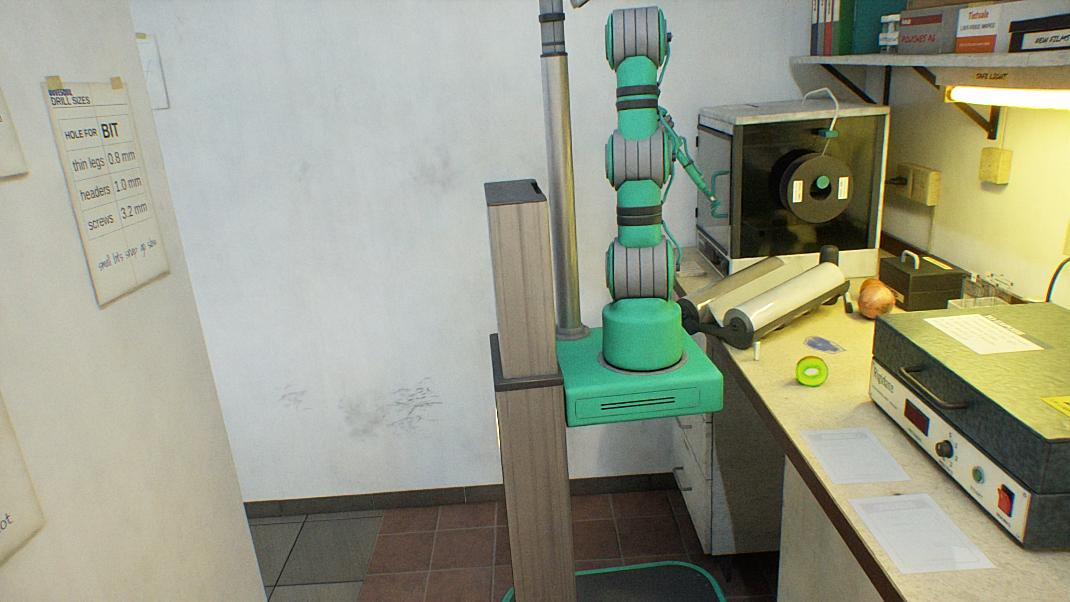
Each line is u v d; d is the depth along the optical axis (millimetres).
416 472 2576
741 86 2148
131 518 1034
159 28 2083
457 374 2451
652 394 1294
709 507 2047
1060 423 830
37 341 864
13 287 831
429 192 2246
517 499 1330
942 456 992
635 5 2072
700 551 2273
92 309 979
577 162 2218
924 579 828
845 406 1232
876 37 1753
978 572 832
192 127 2176
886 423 1168
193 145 2194
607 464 2570
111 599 971
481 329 2397
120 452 1020
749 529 2070
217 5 2064
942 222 1797
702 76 2138
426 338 2407
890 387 1156
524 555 1371
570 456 2558
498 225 1178
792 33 2099
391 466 2567
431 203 2257
